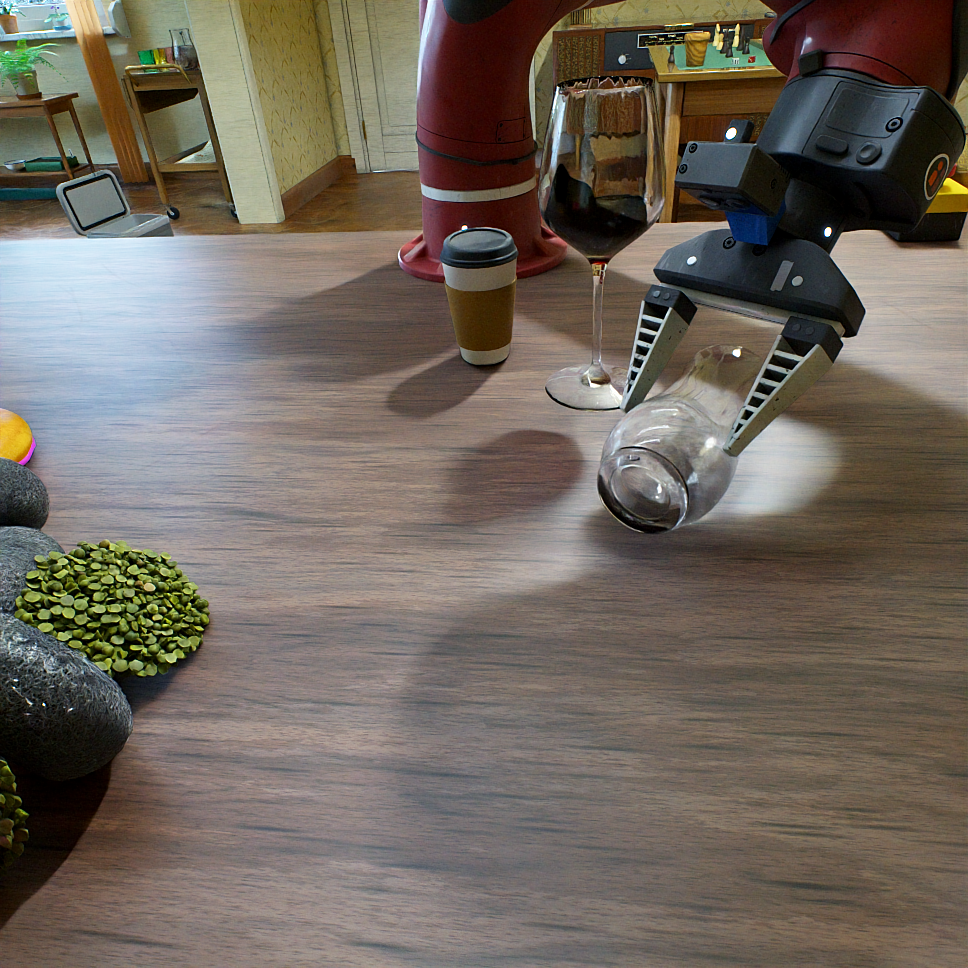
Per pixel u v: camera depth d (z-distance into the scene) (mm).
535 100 4282
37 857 302
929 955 254
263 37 3582
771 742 326
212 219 3937
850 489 474
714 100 2075
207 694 367
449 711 350
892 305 710
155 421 606
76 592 370
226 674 377
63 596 362
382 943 267
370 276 872
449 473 517
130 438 585
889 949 256
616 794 310
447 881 284
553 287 805
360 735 342
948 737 323
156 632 375
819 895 272
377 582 428
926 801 299
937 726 327
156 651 368
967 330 655
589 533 453
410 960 262
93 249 1037
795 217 405
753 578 412
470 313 618
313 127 4221
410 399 611
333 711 354
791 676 355
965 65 403
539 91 4252
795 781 310
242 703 361
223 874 292
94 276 935
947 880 274
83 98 4645
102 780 330
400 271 880
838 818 296
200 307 820
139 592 387
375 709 353
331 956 265
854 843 287
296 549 458
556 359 657
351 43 4249
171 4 4266
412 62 4263
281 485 517
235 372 675
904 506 456
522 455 531
